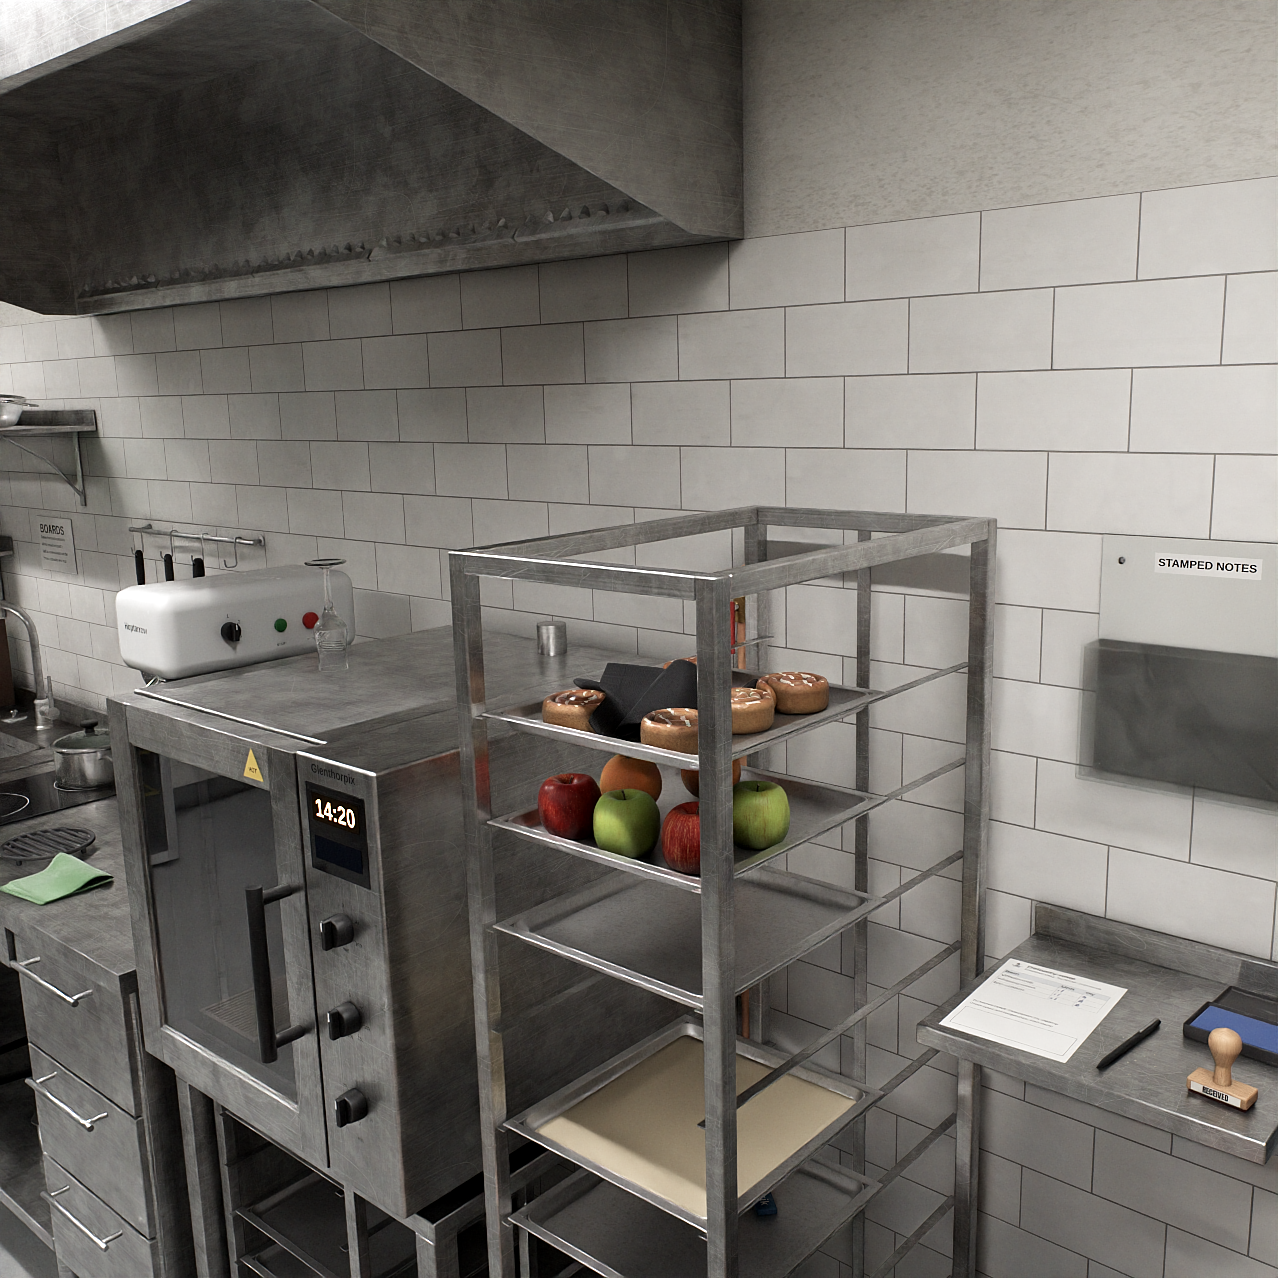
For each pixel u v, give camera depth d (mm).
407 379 2405
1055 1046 1419
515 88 1494
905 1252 1700
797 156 1767
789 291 1813
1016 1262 1830
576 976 1798
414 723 1705
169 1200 2148
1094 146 1500
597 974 1668
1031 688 1668
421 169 2220
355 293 2466
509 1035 1709
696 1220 1371
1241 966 1534
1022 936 1737
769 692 1474
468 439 2319
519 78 1497
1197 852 1558
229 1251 2123
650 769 1528
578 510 2163
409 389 2406
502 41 1471
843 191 1729
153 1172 2128
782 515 1792
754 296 1853
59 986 2219
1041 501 1616
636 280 1995
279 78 2444
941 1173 1892
